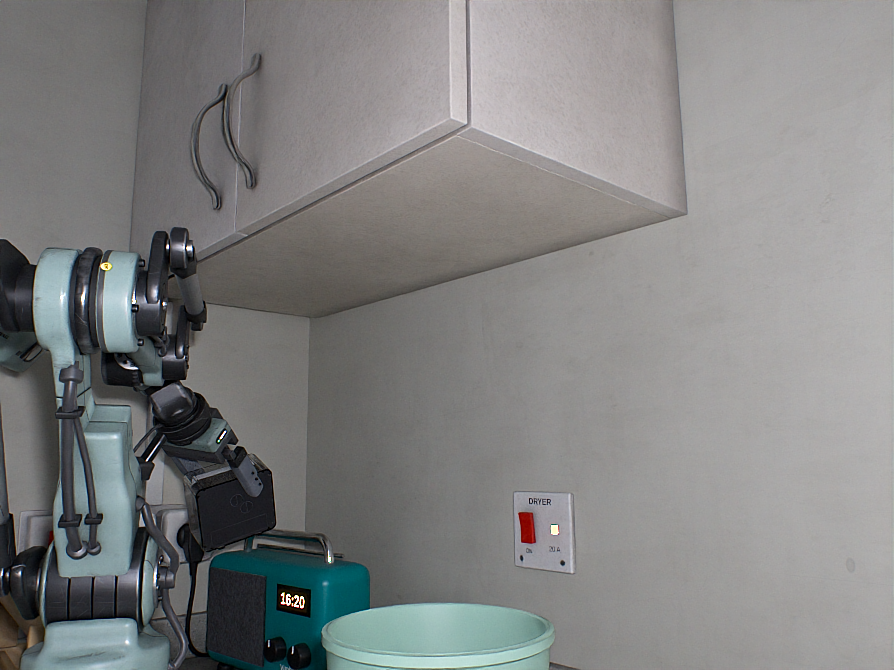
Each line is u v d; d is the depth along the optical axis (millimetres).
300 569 889
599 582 770
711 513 684
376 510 1078
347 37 648
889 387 582
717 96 725
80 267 406
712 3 740
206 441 748
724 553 671
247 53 810
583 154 626
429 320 1030
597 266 816
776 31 685
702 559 686
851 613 585
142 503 479
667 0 766
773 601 633
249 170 754
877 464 582
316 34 692
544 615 821
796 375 638
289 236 794
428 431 1007
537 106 591
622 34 695
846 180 623
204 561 1101
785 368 646
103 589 462
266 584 919
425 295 1043
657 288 755
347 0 655
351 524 1122
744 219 690
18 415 961
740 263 689
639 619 730
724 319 695
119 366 595
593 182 646
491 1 570
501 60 568
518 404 885
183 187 916
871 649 571
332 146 647
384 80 595
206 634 1069
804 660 608
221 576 984
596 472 788
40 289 397
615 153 659
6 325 404
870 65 618
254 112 779
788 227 657
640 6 726
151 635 505
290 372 1242
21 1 1030
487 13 565
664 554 717
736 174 701
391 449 1065
